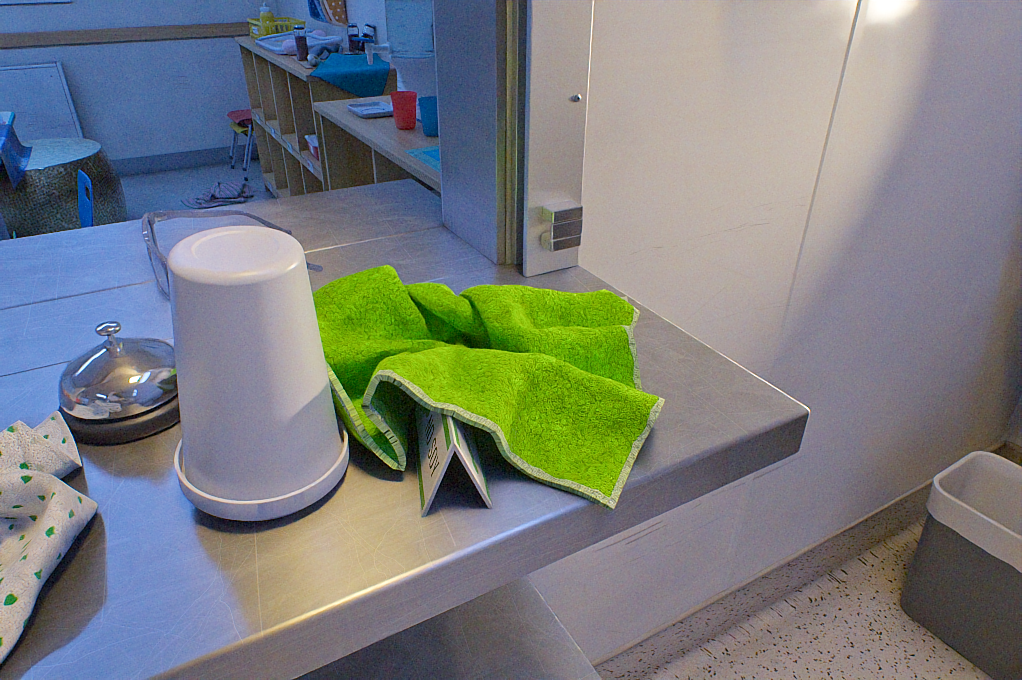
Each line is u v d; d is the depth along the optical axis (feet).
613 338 1.492
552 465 1.317
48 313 1.914
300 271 1.078
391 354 1.481
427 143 5.635
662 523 3.440
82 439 1.401
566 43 1.831
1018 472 4.247
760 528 4.003
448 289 1.607
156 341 1.509
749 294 2.947
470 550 1.167
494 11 1.838
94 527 1.207
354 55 8.379
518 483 1.309
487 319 1.498
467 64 2.048
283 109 10.016
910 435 4.470
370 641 1.139
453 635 2.350
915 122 2.979
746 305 2.971
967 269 3.826
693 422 1.478
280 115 10.033
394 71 8.360
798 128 2.630
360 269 2.179
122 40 12.414
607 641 3.710
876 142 2.907
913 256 3.476
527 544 1.230
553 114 1.909
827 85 2.602
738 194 2.631
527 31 1.780
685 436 1.435
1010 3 2.933
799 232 2.924
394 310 1.593
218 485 1.163
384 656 2.280
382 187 2.926
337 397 1.302
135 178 13.284
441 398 1.238
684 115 2.324
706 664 4.269
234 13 13.131
